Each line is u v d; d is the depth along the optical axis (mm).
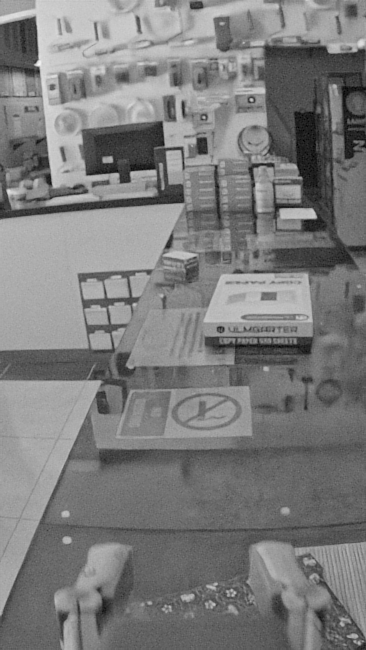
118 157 3149
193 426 818
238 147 4310
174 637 51
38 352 3344
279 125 8210
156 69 4044
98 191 2910
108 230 2992
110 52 4008
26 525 1961
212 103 4070
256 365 992
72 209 2928
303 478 677
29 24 6741
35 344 3325
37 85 7249
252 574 146
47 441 2532
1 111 6071
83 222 2985
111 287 3092
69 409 2810
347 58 7633
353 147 5263
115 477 712
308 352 1022
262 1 3781
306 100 7997
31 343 3325
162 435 801
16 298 3209
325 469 689
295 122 8163
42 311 3228
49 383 3100
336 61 7676
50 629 465
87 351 3308
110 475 717
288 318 1030
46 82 4081
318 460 710
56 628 467
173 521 623
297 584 121
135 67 4103
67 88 4211
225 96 4034
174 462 737
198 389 925
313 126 8158
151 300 1362
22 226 3022
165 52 4033
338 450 725
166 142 4344
